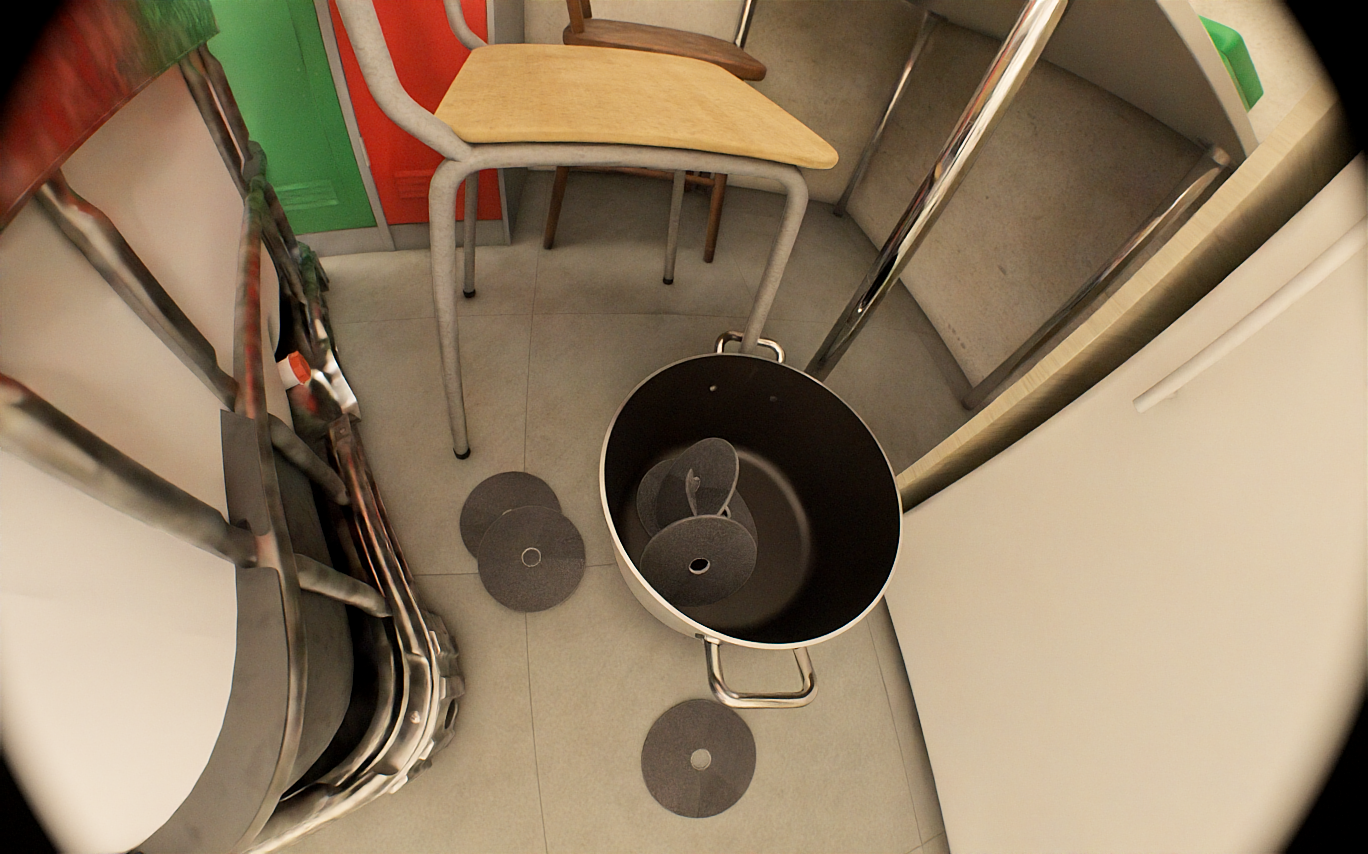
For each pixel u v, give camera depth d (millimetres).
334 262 757
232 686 134
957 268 931
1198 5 250
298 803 192
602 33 564
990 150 759
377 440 562
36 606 52
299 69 436
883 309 1021
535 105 268
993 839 286
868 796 409
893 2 765
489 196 756
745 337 527
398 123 206
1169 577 189
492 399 643
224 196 310
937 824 388
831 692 486
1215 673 143
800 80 971
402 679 329
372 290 729
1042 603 297
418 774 308
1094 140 515
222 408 216
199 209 244
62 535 68
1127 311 226
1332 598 83
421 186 695
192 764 101
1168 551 192
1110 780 195
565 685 442
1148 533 209
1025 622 313
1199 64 163
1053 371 298
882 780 422
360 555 370
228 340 255
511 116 247
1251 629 127
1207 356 149
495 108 255
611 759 403
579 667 457
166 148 192
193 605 125
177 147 211
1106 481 246
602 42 537
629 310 817
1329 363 92
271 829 155
